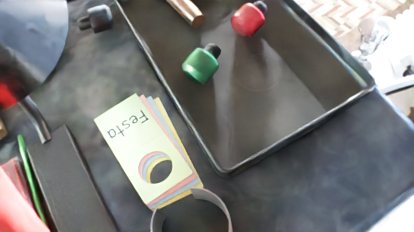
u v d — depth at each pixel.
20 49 0.193
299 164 0.324
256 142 0.337
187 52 0.405
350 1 2.599
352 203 0.298
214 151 0.337
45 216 0.319
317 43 0.392
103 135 0.356
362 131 0.333
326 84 0.362
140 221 0.312
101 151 0.354
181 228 0.305
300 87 0.364
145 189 0.321
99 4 0.474
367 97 0.352
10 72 0.194
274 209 0.305
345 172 0.314
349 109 0.347
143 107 0.369
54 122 0.379
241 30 0.393
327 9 2.574
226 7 0.437
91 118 0.376
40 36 0.203
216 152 0.336
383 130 0.331
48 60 0.212
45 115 0.385
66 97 0.395
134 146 0.346
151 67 0.403
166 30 0.427
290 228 0.294
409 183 0.300
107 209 0.315
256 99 0.362
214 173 0.329
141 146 0.345
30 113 0.357
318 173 0.317
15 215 0.168
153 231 0.276
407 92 1.086
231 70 0.384
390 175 0.307
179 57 0.402
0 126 0.368
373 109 0.344
